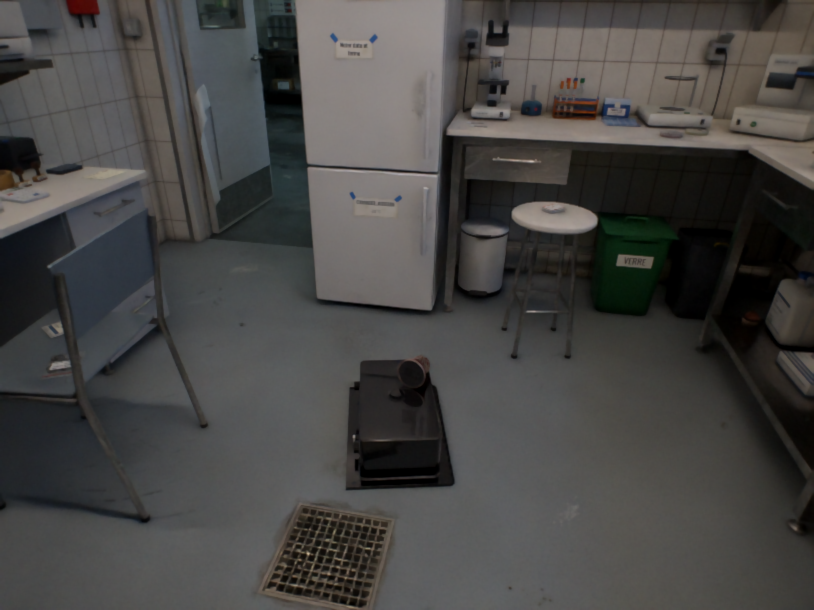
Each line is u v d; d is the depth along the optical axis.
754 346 2.088
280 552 1.497
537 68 2.647
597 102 2.490
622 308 2.698
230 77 3.542
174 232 3.514
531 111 2.603
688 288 2.596
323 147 2.351
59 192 1.910
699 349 2.415
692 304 2.637
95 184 2.005
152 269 1.626
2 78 2.014
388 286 2.616
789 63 2.194
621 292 2.654
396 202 2.404
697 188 2.764
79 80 2.699
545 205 2.268
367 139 2.296
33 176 2.018
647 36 2.495
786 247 2.745
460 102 2.791
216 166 3.507
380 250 2.532
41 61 1.994
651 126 2.372
